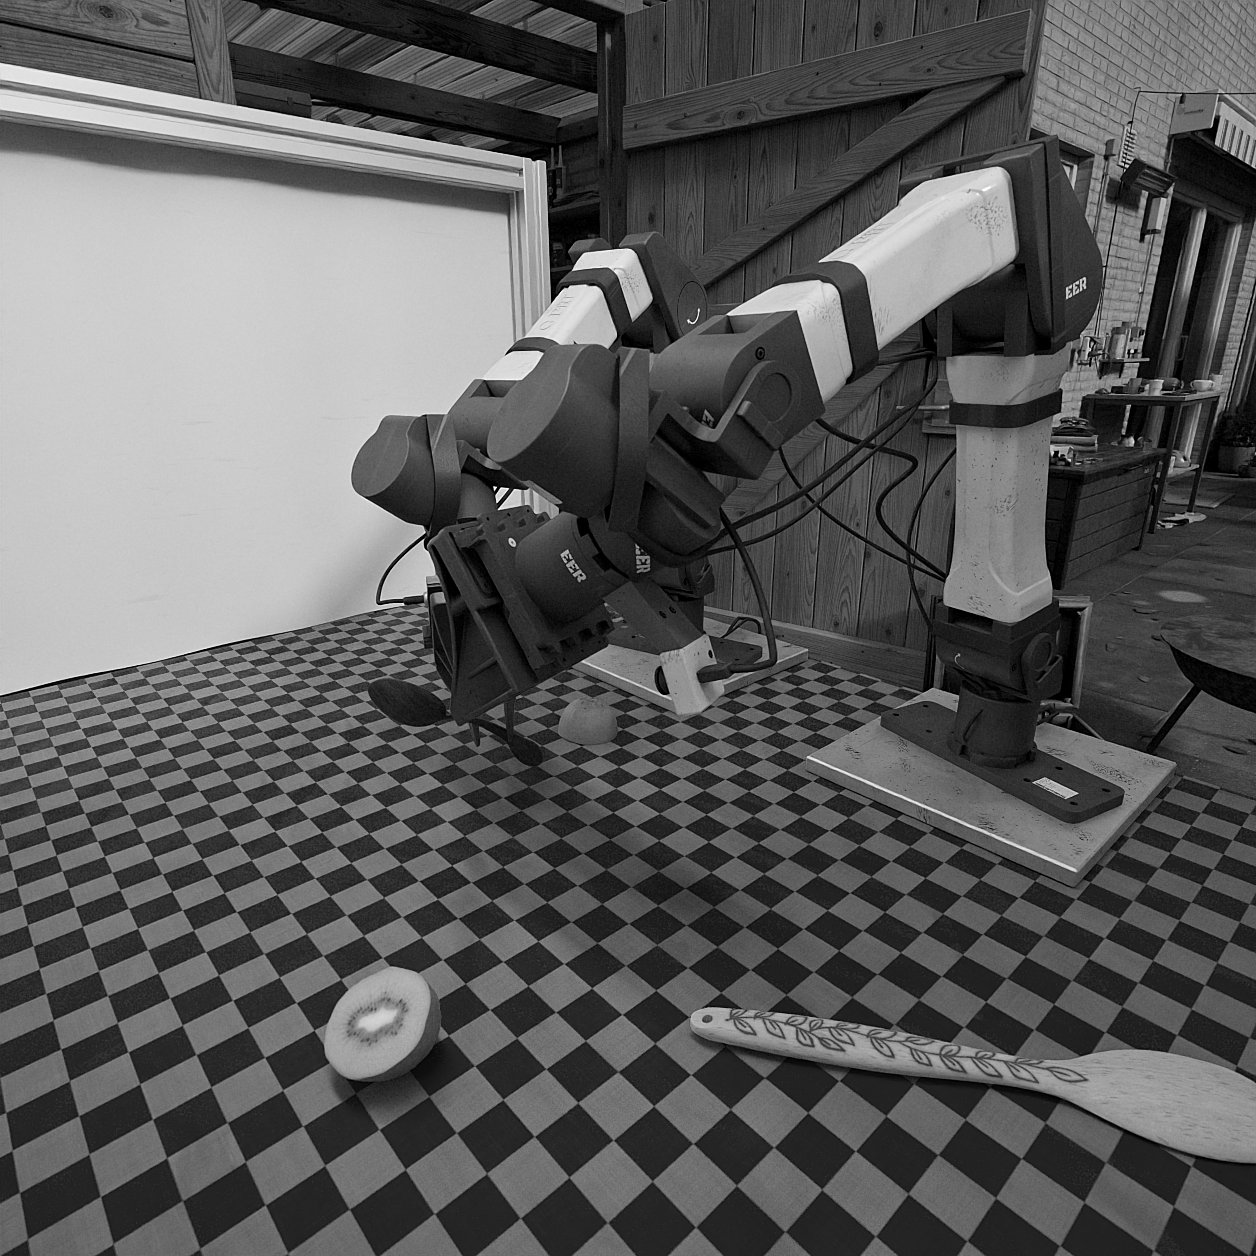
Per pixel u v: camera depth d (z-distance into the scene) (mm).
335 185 984
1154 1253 326
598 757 732
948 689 2107
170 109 818
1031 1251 327
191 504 965
